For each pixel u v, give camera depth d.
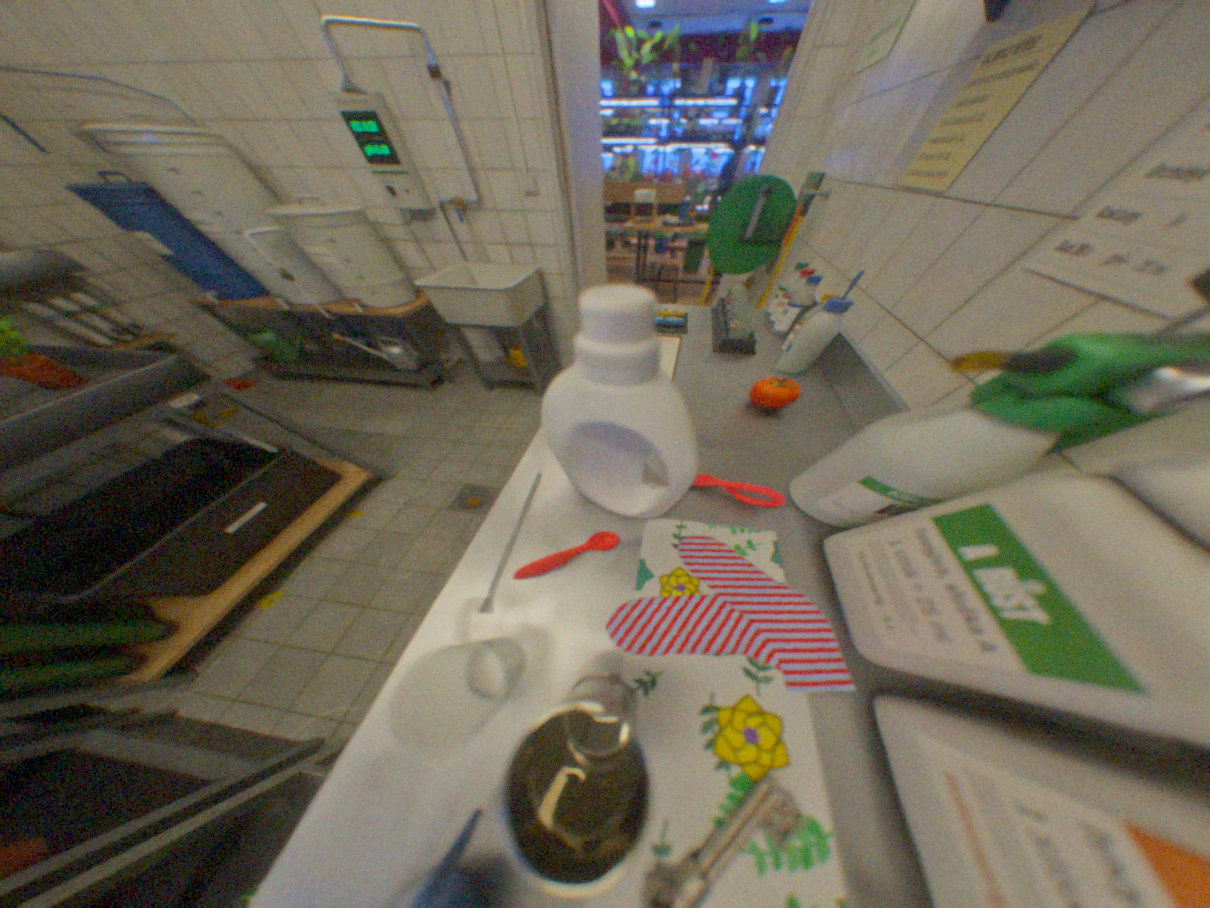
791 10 4.190
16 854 0.532
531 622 0.278
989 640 0.164
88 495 0.944
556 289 1.694
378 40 0.974
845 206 0.681
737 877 0.179
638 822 0.130
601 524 0.353
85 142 1.334
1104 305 0.240
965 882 0.155
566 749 0.200
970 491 0.227
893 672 0.253
